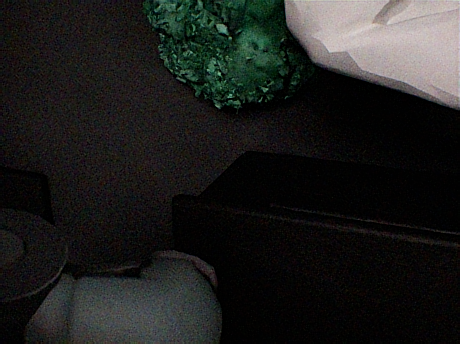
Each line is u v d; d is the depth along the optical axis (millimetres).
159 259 94
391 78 124
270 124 299
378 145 284
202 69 276
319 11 124
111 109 327
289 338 253
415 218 229
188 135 316
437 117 271
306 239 235
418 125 275
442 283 222
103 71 321
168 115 317
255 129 303
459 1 129
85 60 322
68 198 357
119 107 325
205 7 262
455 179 270
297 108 292
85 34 317
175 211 252
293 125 295
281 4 244
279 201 244
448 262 219
